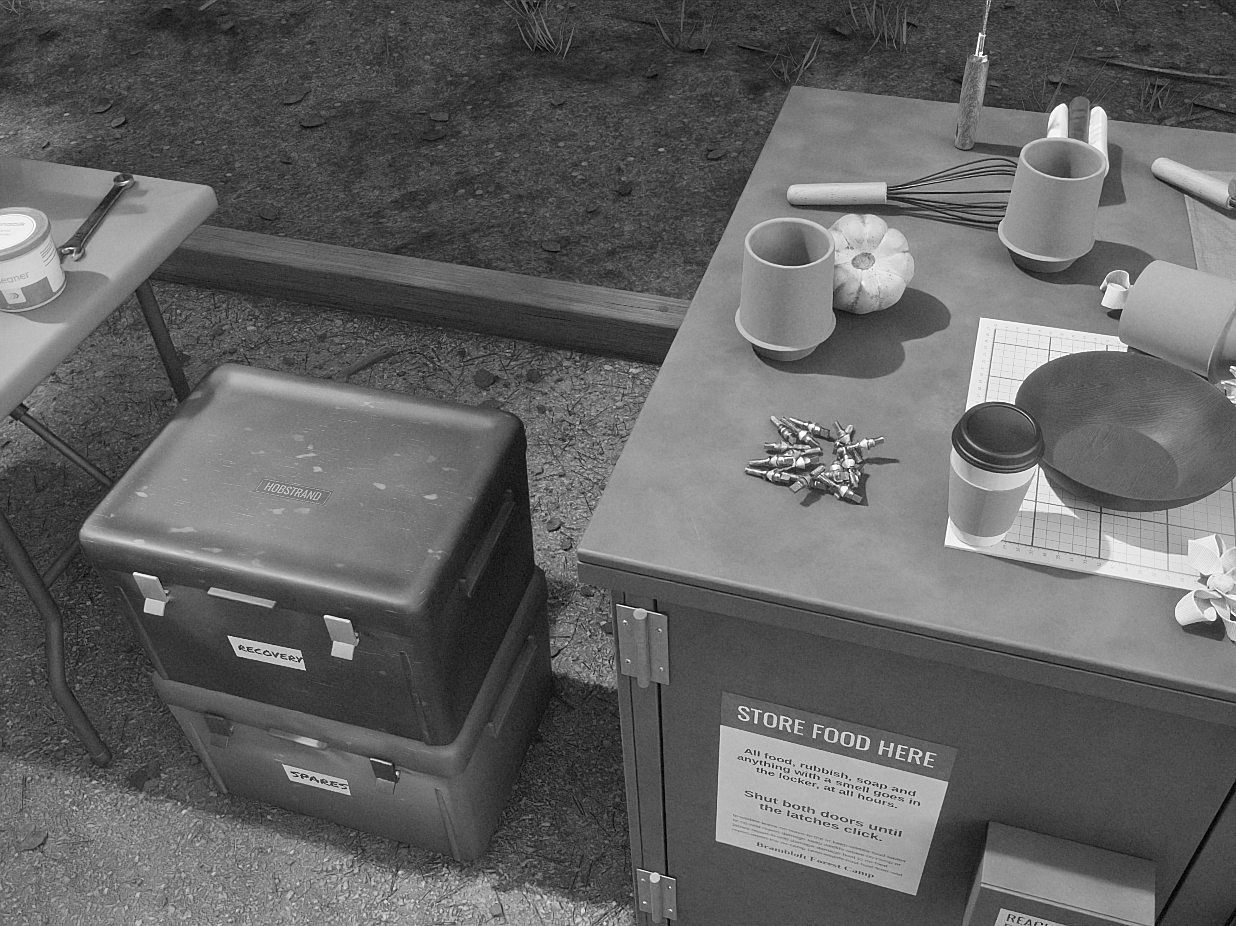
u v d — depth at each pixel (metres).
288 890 1.785
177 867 1.819
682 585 0.957
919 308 1.176
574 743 1.946
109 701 2.043
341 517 1.499
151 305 1.855
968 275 1.211
